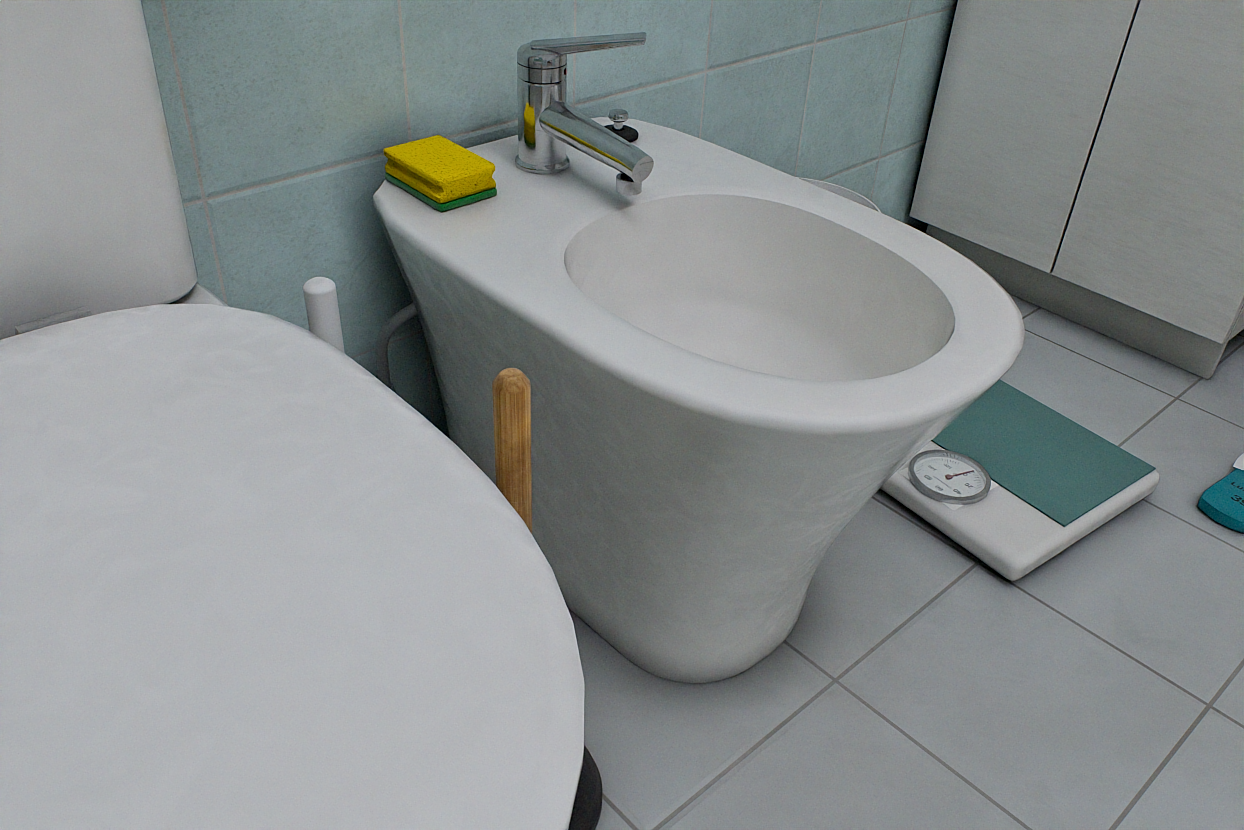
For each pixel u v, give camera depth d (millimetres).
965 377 693
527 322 749
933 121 1550
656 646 938
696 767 887
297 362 553
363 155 929
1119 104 1339
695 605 881
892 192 1599
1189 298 1364
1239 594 1089
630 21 1072
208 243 867
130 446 482
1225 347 1511
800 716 936
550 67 893
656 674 964
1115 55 1320
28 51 552
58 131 581
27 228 594
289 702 368
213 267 880
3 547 425
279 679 376
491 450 1005
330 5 843
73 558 421
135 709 362
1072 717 948
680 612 894
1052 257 1488
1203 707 964
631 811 850
